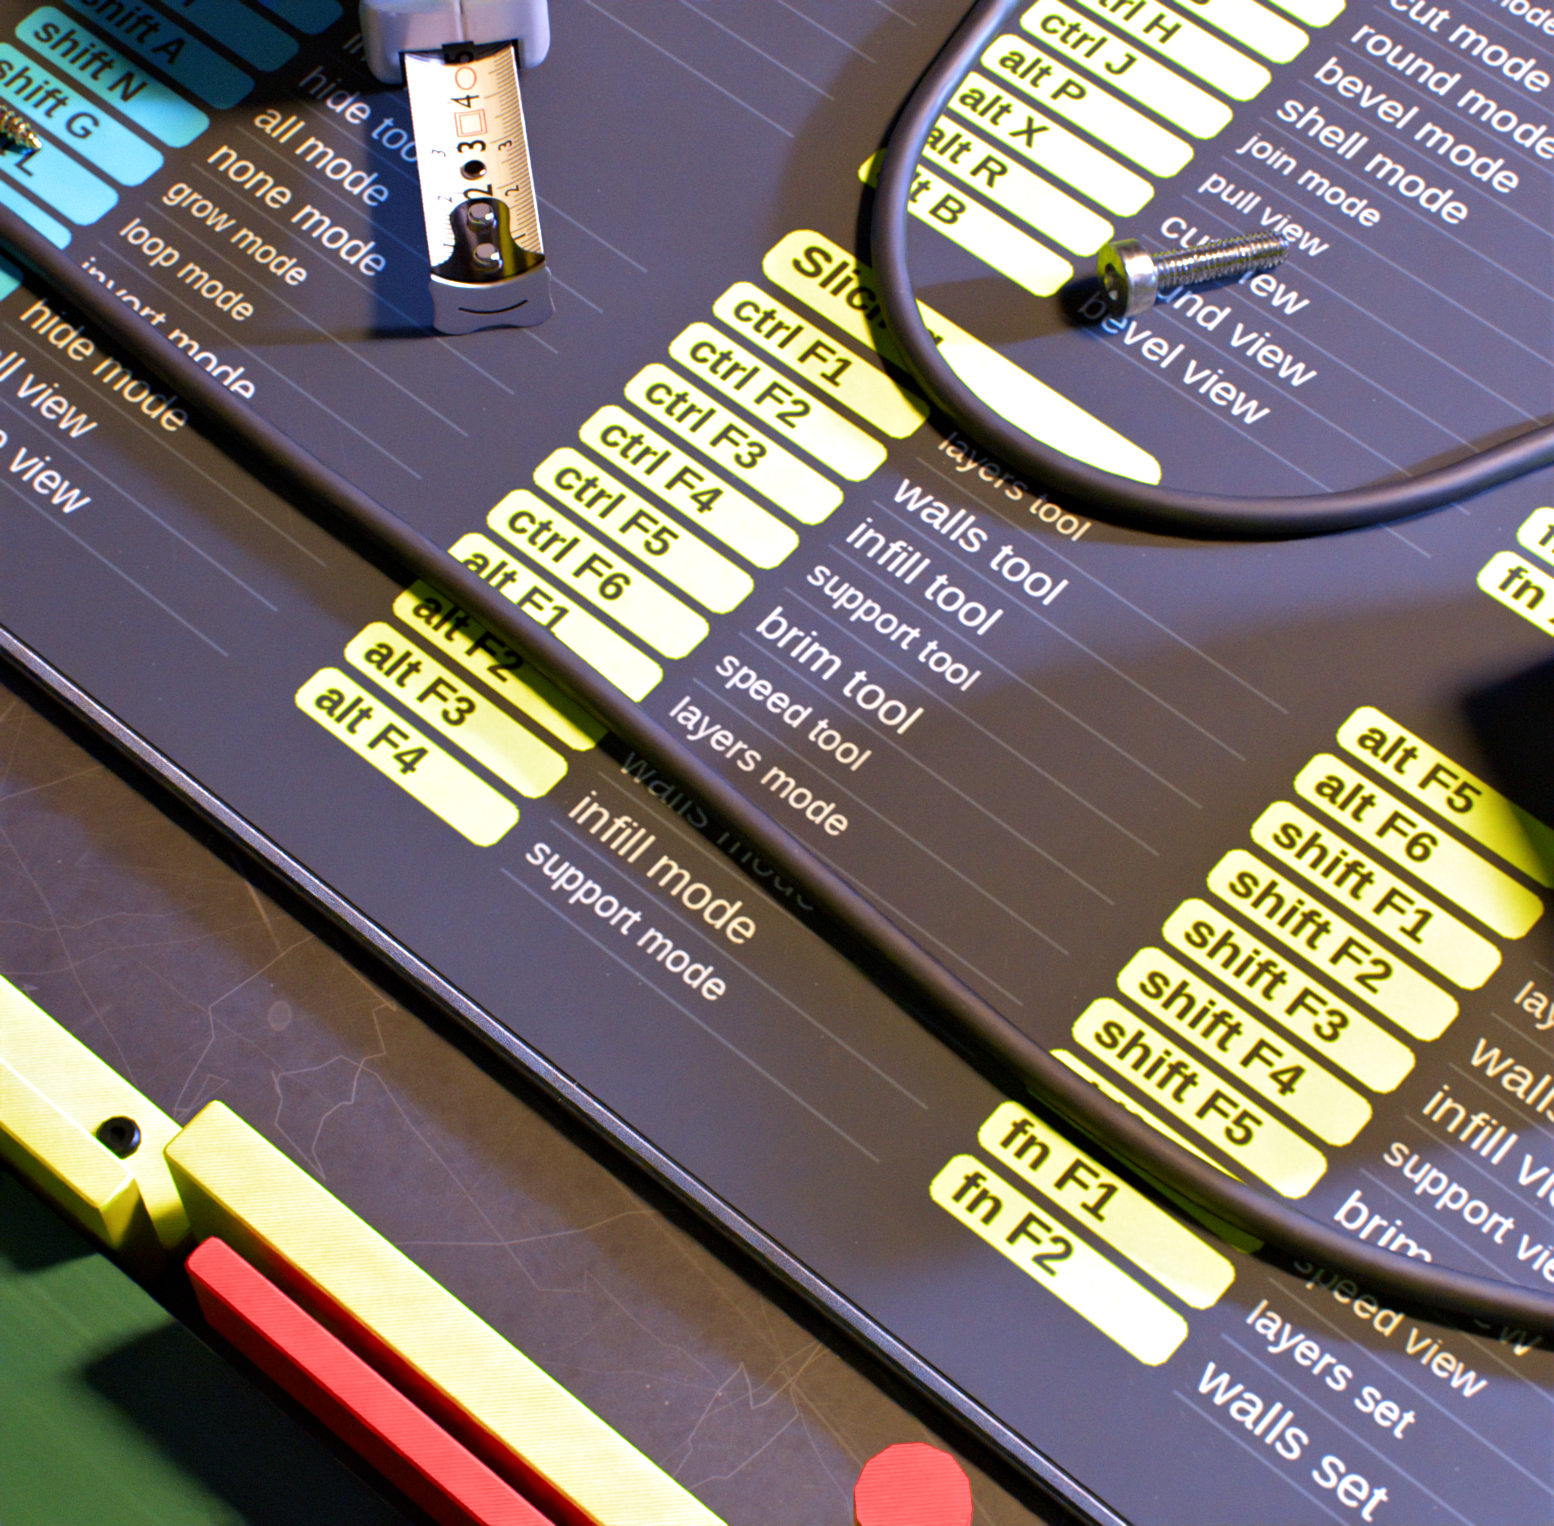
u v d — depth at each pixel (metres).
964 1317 0.479
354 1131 0.498
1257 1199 0.482
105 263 0.570
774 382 0.557
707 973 0.505
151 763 0.523
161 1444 0.400
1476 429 0.551
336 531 0.544
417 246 0.571
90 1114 0.434
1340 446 0.550
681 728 0.526
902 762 0.522
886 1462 0.359
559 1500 0.388
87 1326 0.408
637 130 0.583
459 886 0.513
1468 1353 0.476
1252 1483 0.467
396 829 0.518
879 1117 0.494
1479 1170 0.489
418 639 0.534
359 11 0.572
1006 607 0.536
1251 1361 0.476
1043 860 0.514
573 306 0.565
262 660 0.532
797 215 0.573
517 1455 0.387
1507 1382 0.474
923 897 0.511
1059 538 0.542
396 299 0.566
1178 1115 0.494
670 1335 0.483
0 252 0.571
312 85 0.588
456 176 0.567
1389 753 0.523
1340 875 0.512
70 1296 0.409
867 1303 0.480
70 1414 0.402
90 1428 0.402
